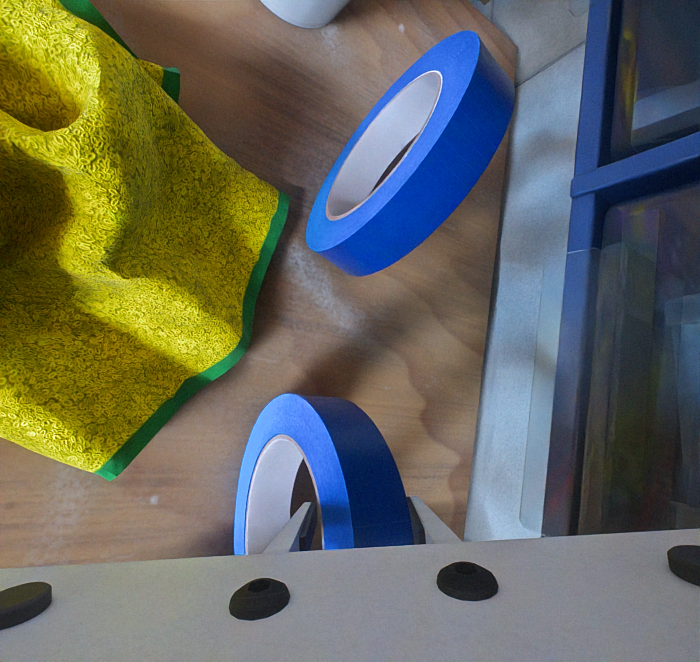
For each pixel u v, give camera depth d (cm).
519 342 30.8
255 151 21.9
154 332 18.1
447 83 15.5
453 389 29.9
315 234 20.4
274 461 19.3
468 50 15.3
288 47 23.0
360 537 11.7
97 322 17.3
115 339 17.7
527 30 35.9
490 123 14.5
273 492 20.0
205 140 18.3
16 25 12.4
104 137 12.3
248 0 21.8
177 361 18.9
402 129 21.8
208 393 20.4
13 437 14.5
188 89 20.0
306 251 23.5
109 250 14.0
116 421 16.1
